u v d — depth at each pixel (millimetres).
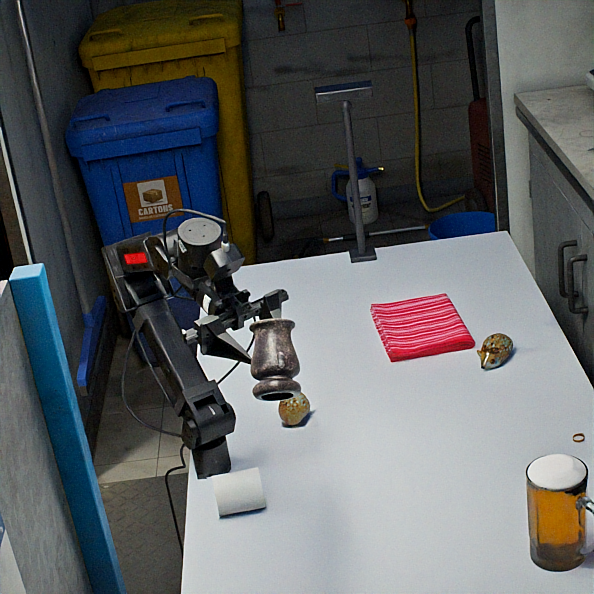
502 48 2855
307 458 1928
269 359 1525
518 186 3016
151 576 2923
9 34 3106
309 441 1975
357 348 2254
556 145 2495
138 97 3628
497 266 2508
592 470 1787
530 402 1993
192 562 1711
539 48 2859
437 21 4715
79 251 3732
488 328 2258
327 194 5017
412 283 2486
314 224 4945
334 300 2460
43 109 3142
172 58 3969
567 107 2725
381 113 4874
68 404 1490
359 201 2582
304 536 1736
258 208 4753
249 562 1695
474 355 2168
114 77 4024
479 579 1592
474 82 4490
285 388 1517
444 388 2075
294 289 2536
